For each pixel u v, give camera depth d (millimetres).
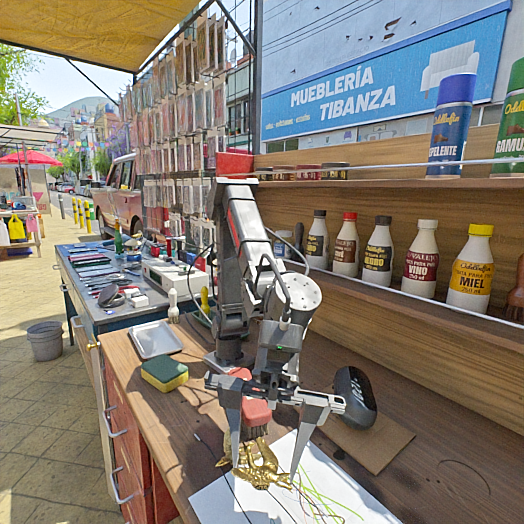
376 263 612
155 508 648
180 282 1116
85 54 1914
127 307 1016
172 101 1492
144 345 806
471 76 460
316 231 738
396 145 643
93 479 1222
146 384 651
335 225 797
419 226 553
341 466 466
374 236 617
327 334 869
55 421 1520
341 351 800
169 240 1569
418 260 547
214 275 1411
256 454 453
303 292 376
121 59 1988
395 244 672
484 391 570
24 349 2181
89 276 1344
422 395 632
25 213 4690
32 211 4766
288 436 519
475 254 478
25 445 1376
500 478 451
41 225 6724
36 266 4426
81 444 1387
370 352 761
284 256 851
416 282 556
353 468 462
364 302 756
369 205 711
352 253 677
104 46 1813
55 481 1211
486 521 391
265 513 395
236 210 536
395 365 710
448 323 472
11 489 1175
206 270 1495
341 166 661
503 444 512
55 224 9287
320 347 819
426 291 554
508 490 433
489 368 558
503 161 395
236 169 1005
